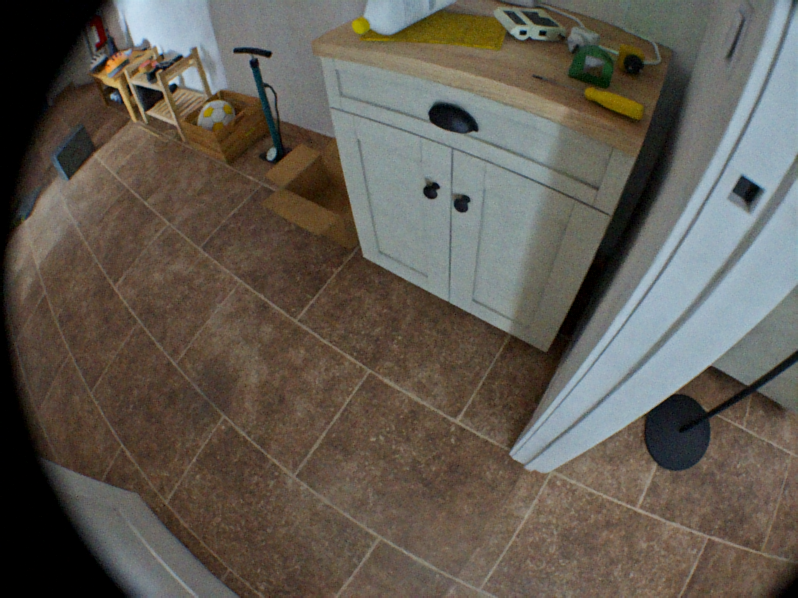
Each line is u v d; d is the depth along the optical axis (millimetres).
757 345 969
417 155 833
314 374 1221
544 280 939
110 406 1083
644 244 550
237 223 1543
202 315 1313
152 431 1062
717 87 339
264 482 1026
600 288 1169
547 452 853
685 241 288
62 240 1520
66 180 1826
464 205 833
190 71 1878
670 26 699
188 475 1002
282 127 1838
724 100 231
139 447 1022
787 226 208
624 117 546
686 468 1043
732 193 243
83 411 1048
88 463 939
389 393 1199
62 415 1015
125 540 600
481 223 907
